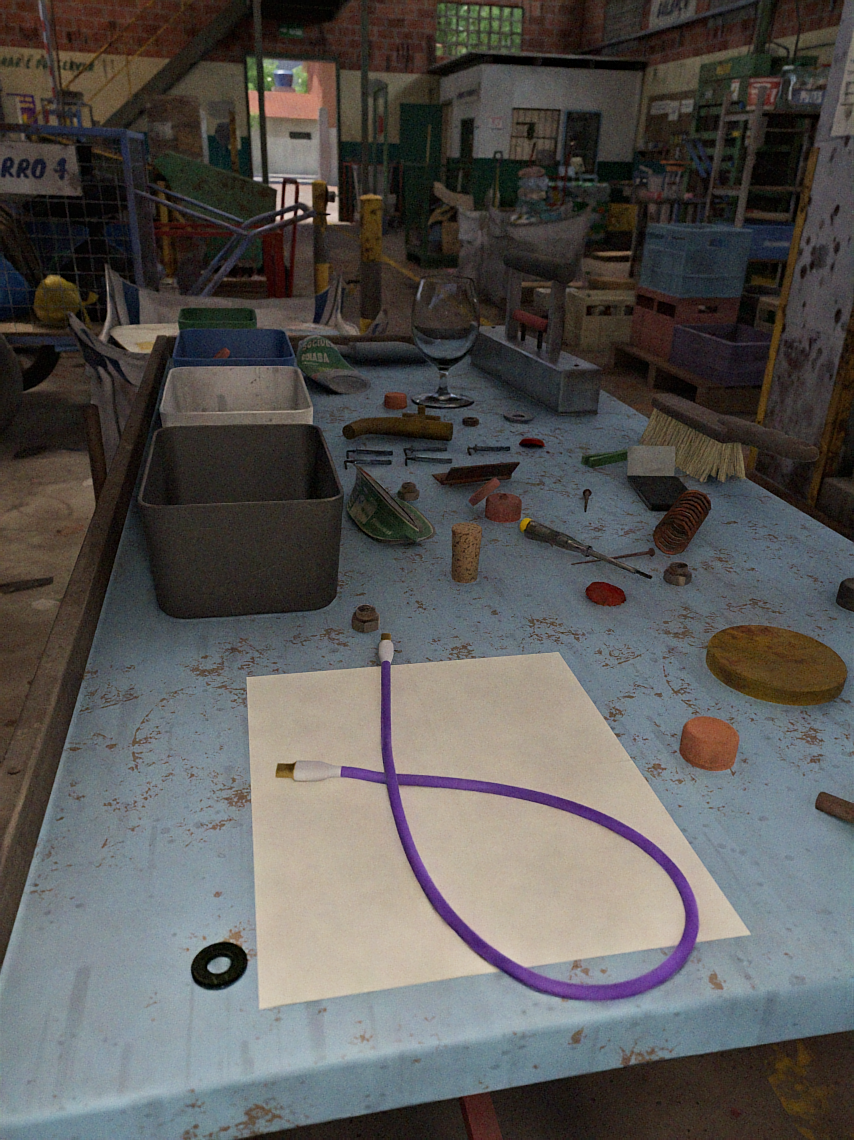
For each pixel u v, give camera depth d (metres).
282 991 0.354
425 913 0.392
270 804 0.454
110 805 0.452
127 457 0.855
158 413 1.135
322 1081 0.331
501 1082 0.353
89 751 0.492
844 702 0.561
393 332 6.212
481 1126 0.936
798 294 3.198
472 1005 0.352
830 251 3.022
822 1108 1.149
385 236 13.987
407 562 0.736
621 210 12.442
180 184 7.701
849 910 0.404
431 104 16.092
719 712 0.546
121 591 0.672
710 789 0.478
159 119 10.057
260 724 0.518
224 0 15.101
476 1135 0.927
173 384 0.960
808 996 0.369
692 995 0.360
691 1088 1.164
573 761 0.495
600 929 0.387
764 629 0.621
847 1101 1.159
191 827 0.439
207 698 0.543
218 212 4.037
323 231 4.643
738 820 0.456
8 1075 0.322
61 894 0.398
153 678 0.562
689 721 0.506
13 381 3.359
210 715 0.526
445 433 1.037
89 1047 0.332
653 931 0.387
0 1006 0.347
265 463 0.787
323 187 4.559
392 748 0.500
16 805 0.399
